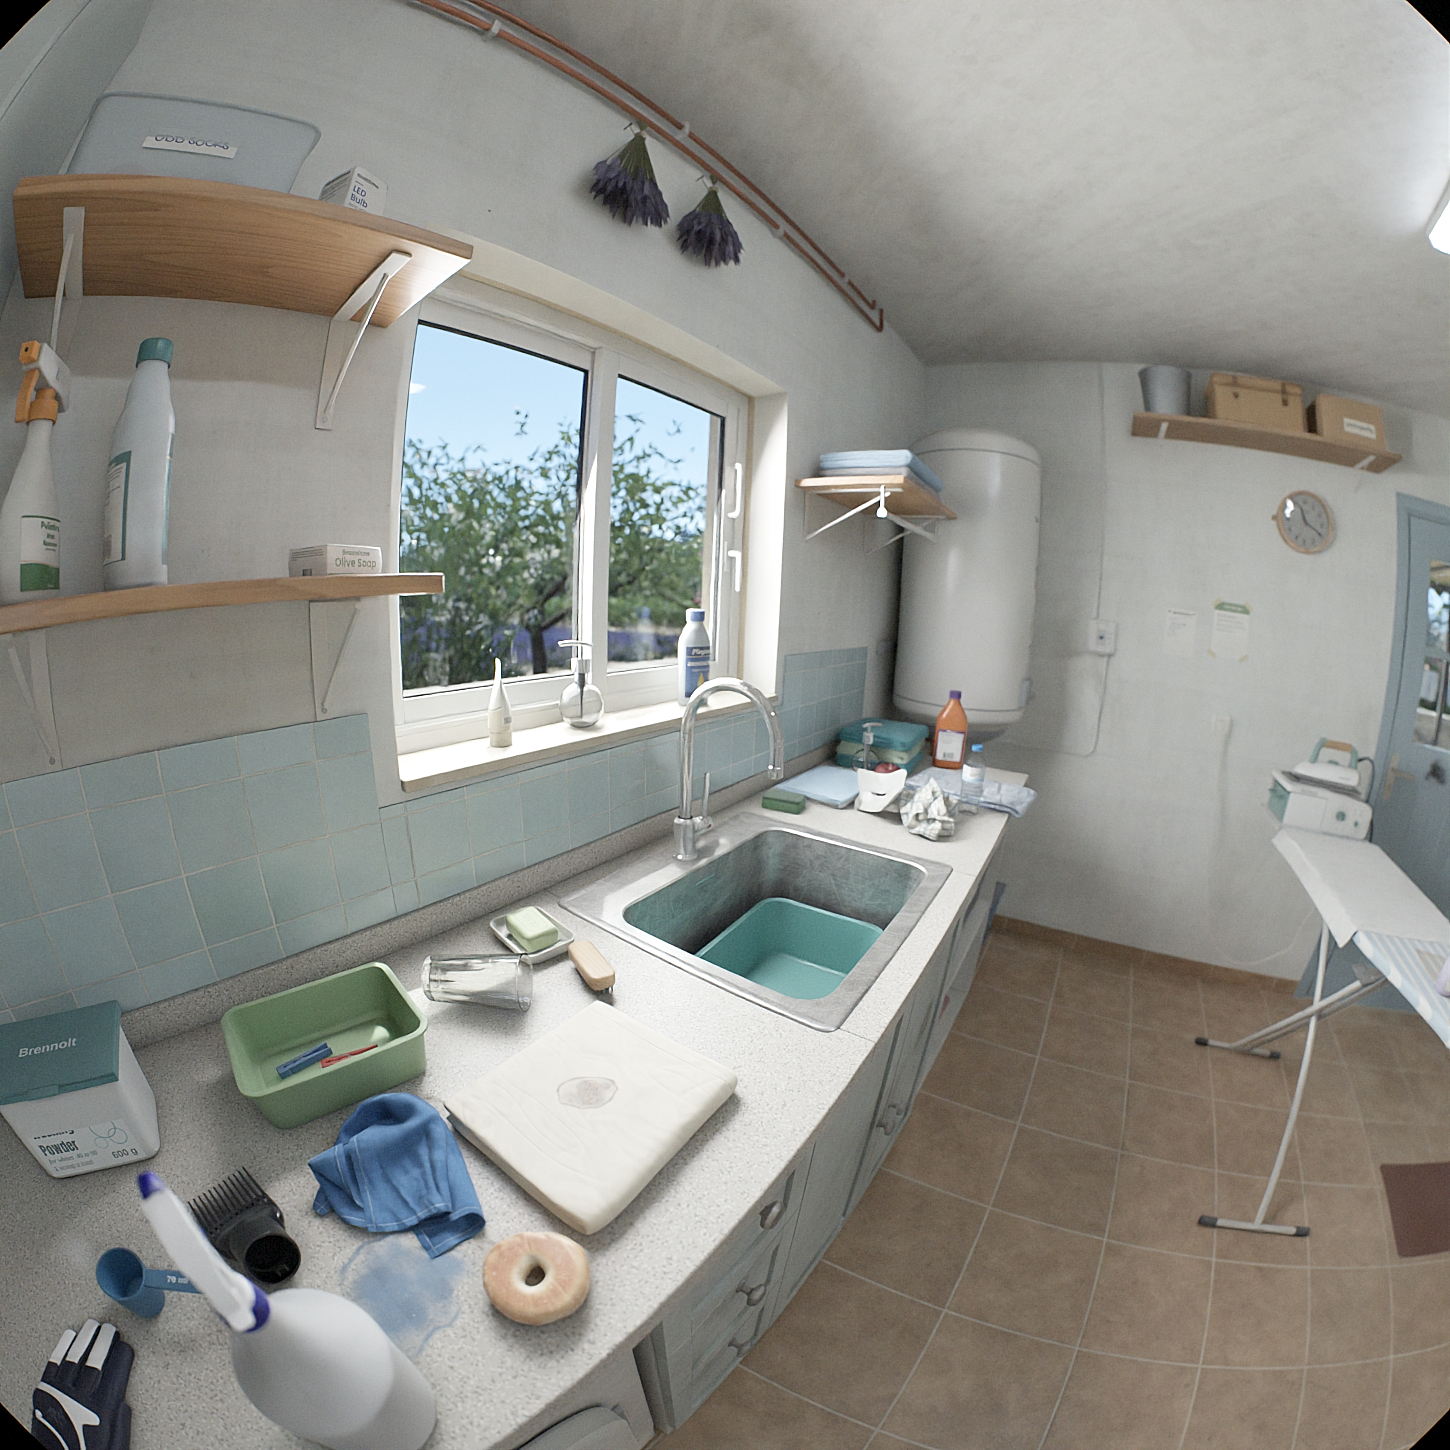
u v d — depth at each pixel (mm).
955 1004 1878
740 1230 397
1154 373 1512
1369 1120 850
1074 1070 1516
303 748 600
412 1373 179
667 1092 510
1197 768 1841
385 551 655
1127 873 2054
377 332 560
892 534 2086
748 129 859
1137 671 1941
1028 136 724
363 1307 243
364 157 436
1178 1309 614
